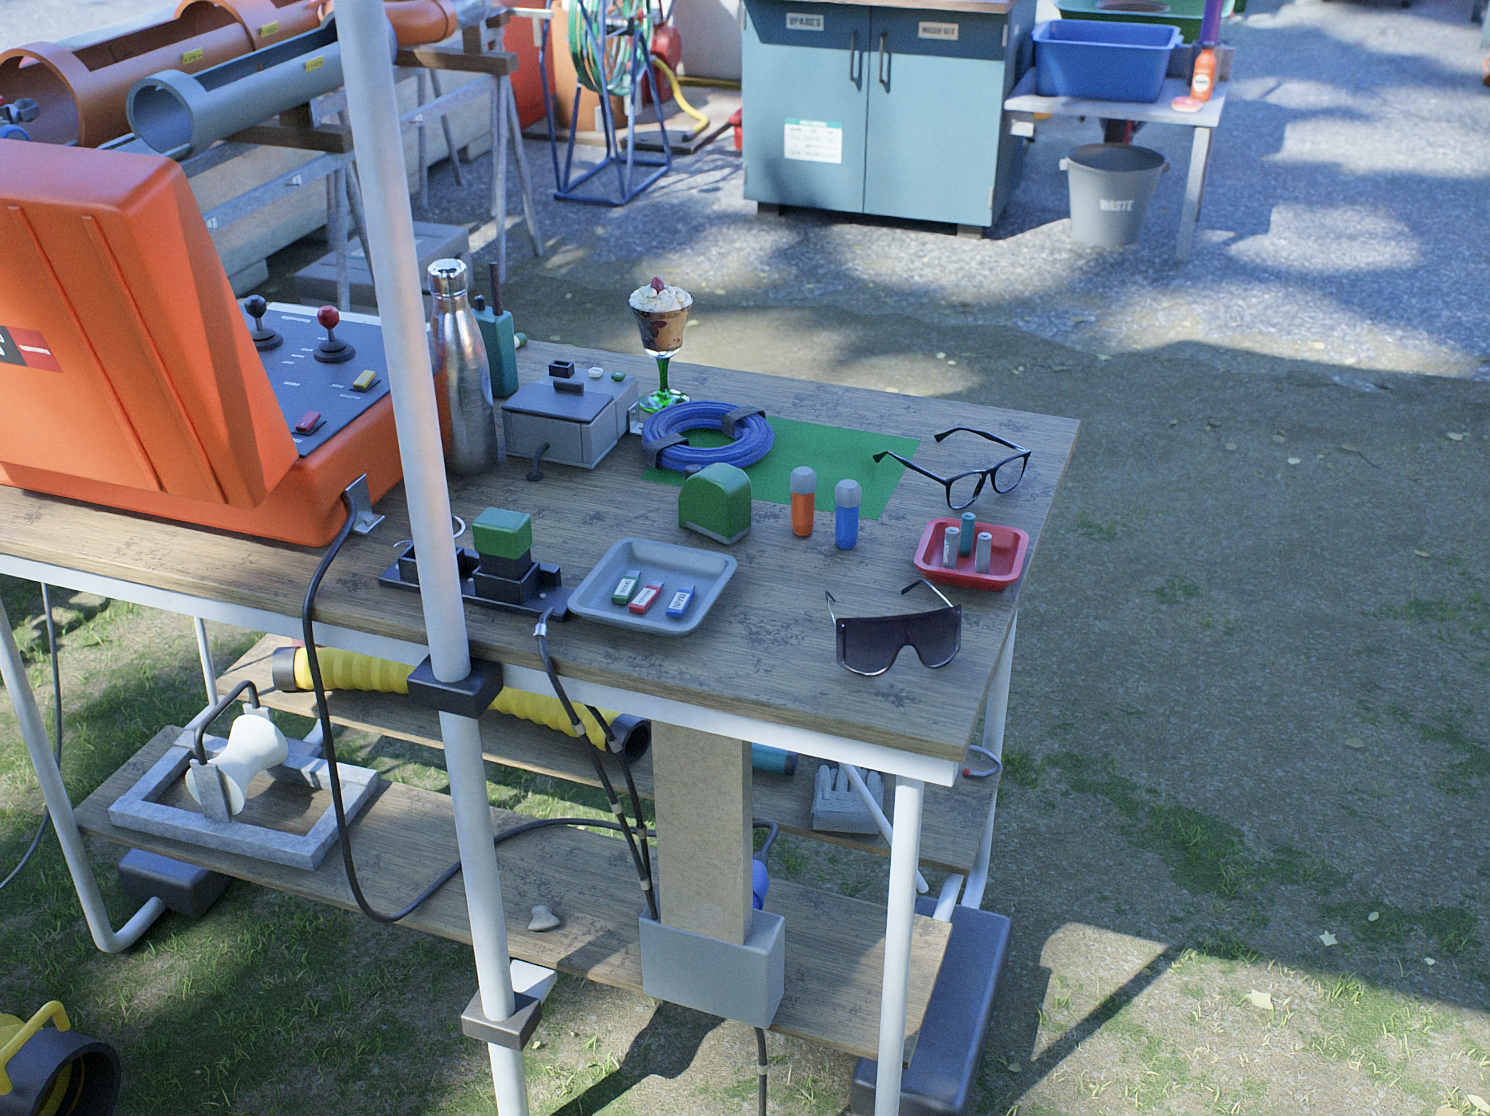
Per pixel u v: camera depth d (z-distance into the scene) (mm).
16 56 3207
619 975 1776
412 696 1463
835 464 1769
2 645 1828
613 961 1795
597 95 5690
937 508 1676
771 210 4946
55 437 1504
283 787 2078
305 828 2005
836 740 1374
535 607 1489
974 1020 1949
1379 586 2974
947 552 1542
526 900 1885
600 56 4743
